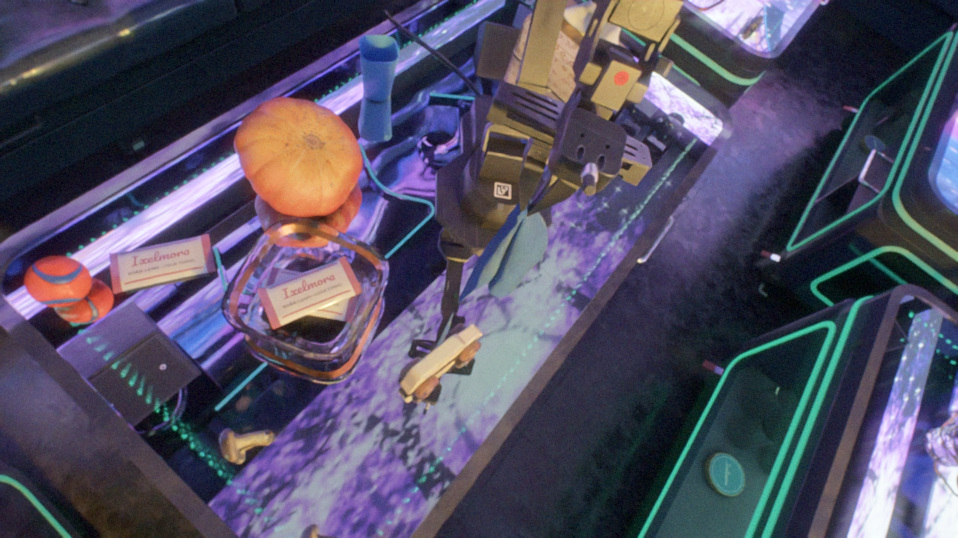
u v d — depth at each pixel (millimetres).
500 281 565
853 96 2302
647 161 434
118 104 1231
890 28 2366
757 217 1825
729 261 1704
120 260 669
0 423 1062
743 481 1177
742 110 2078
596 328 1478
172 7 1131
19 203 1254
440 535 1152
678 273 1633
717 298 1624
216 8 1209
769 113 2109
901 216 1203
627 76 373
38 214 1268
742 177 1900
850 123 2117
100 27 1054
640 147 451
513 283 574
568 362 1410
